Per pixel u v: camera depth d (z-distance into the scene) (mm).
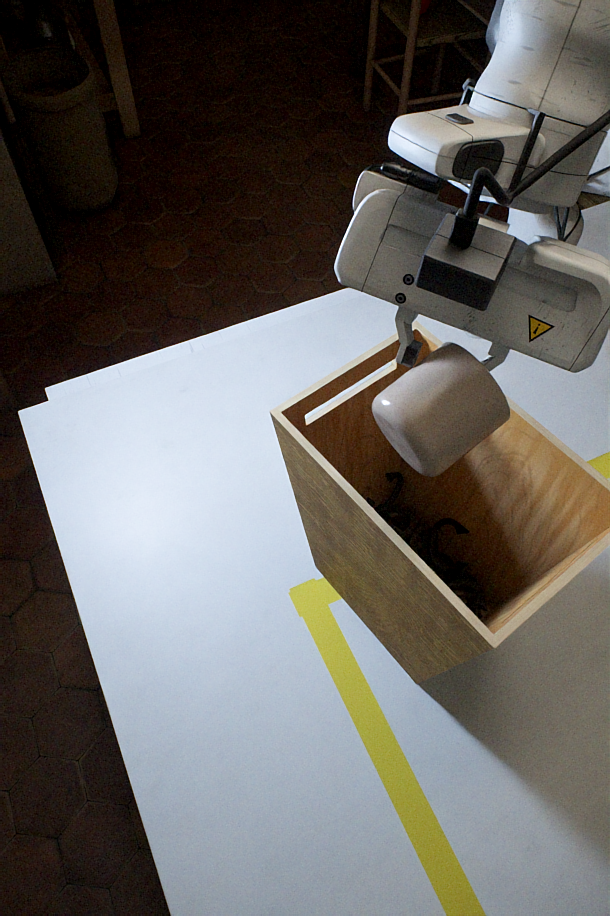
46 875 1444
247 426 1067
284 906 722
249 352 1152
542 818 770
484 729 822
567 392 1112
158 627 887
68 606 1773
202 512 982
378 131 2983
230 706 834
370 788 785
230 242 2569
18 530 1891
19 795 1527
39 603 1776
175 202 2695
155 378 1118
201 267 2489
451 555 908
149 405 1087
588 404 1099
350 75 3243
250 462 1030
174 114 3037
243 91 3149
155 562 938
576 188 424
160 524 970
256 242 2574
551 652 875
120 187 2744
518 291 467
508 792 785
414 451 502
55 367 2219
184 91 3151
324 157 2872
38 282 2414
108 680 849
